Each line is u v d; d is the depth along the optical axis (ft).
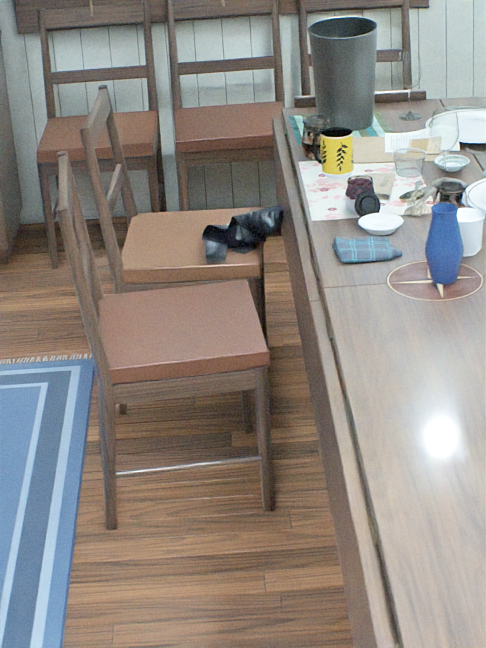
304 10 16.144
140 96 16.755
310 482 11.527
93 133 11.720
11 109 16.743
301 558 10.534
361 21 12.683
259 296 12.184
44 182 15.524
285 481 11.564
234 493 11.439
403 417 7.744
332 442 8.124
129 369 10.378
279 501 11.289
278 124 13.198
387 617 6.254
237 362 10.478
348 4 16.139
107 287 15.474
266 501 11.119
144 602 10.129
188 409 12.797
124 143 15.362
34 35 16.321
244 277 12.084
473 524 6.732
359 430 7.642
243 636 9.699
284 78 16.738
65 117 16.453
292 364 13.505
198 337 10.744
